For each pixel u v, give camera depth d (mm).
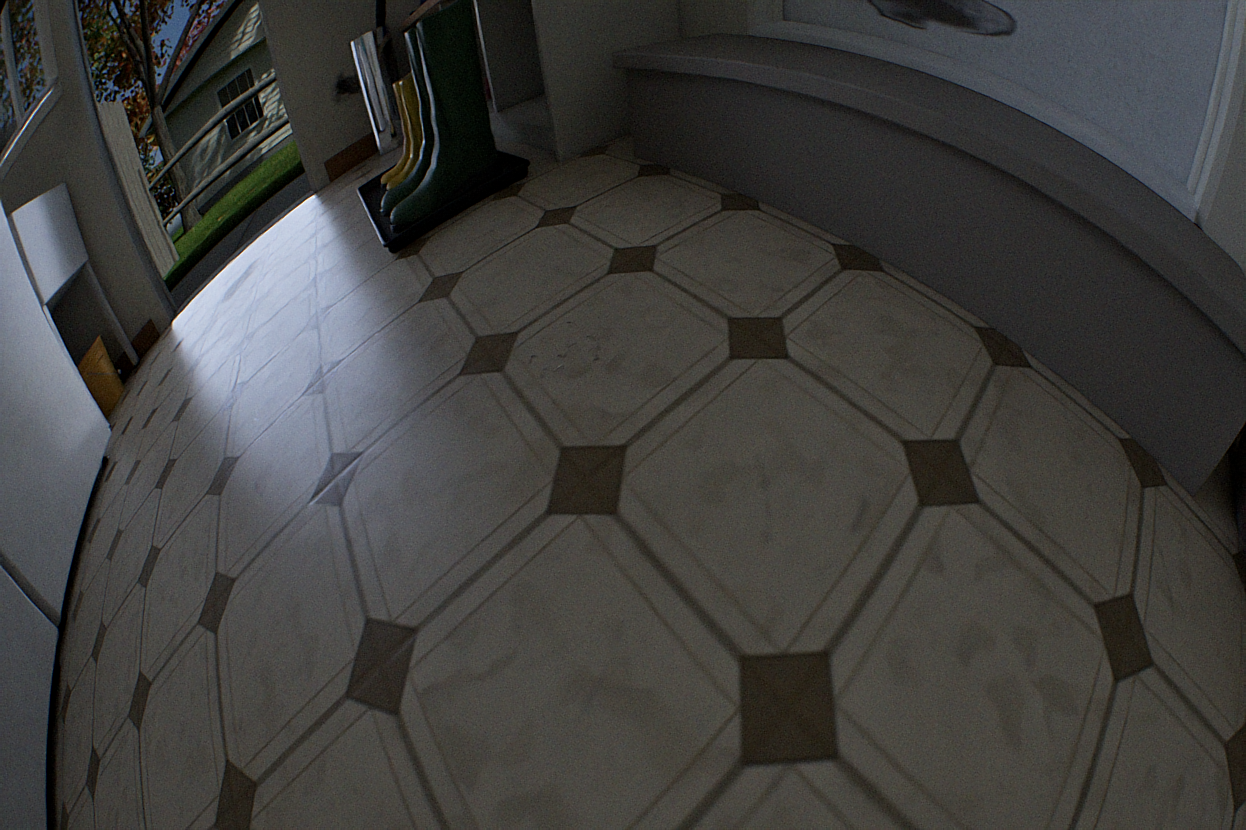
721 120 646
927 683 261
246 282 908
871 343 462
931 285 523
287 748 231
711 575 322
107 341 700
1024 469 353
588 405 430
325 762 232
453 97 703
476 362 485
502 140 1115
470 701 271
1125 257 295
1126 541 293
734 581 318
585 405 430
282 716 246
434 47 617
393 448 417
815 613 300
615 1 755
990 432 382
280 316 676
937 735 240
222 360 629
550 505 365
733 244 598
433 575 330
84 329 560
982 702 246
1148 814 159
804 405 413
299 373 531
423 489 382
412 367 495
